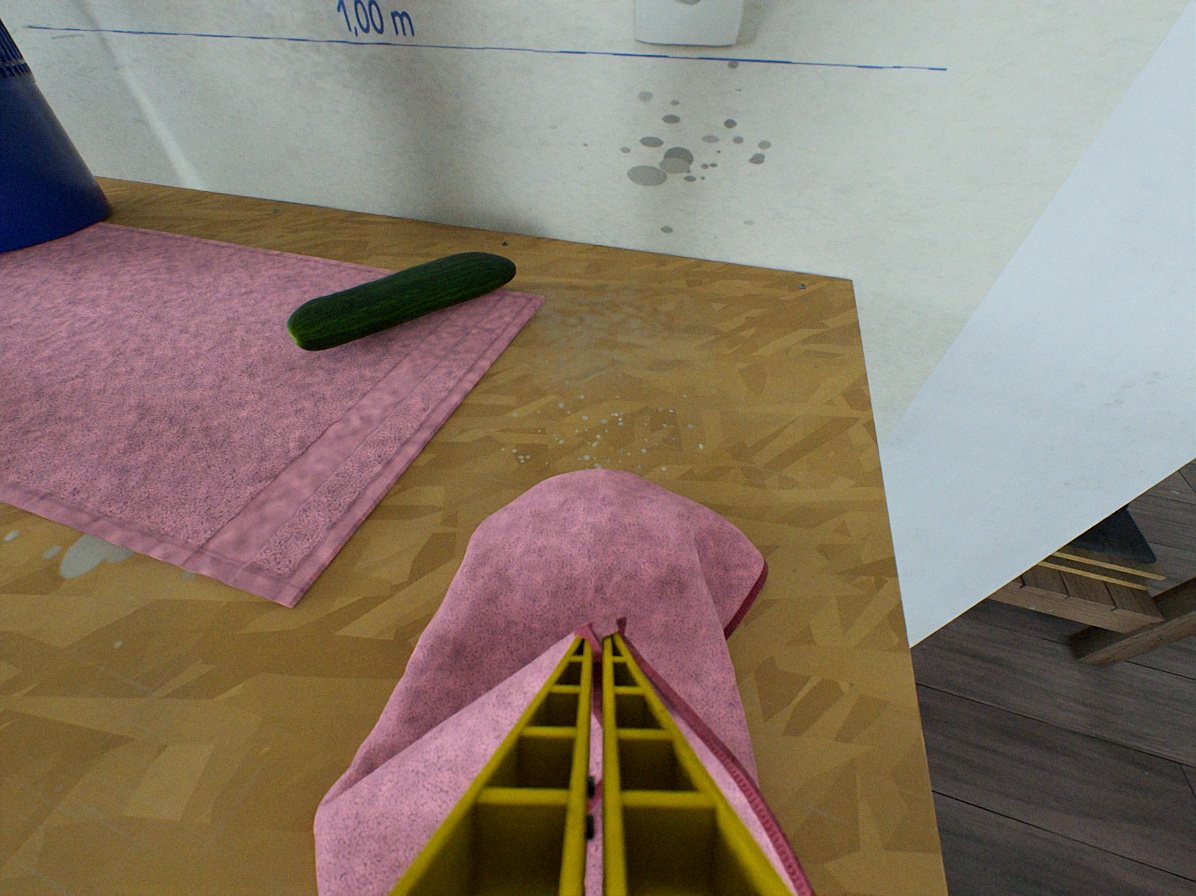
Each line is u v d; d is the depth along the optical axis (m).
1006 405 0.491
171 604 0.210
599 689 0.104
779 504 0.253
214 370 0.327
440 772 0.137
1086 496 0.539
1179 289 0.377
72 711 0.179
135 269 0.438
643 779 0.071
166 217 0.547
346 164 0.528
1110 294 0.393
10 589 0.214
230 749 0.171
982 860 0.775
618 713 0.085
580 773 0.062
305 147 0.529
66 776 0.164
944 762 0.872
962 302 0.433
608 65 0.388
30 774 0.165
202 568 0.218
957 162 0.363
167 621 0.204
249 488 0.252
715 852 0.057
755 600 0.213
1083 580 0.903
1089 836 0.798
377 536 0.236
